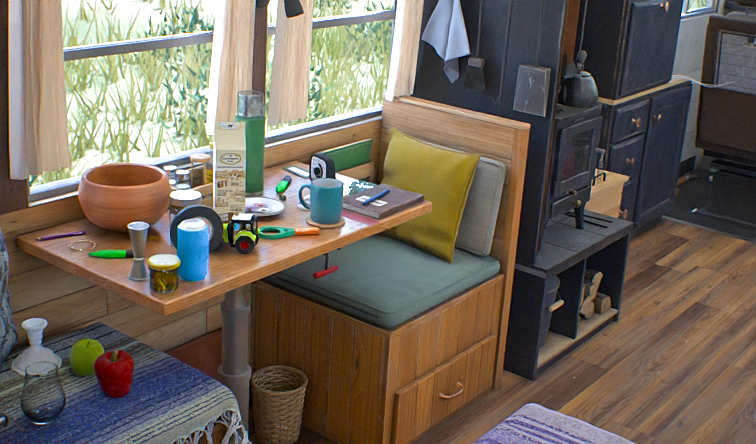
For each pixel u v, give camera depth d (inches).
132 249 88.25
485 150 123.00
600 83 164.78
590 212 151.49
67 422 79.40
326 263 98.75
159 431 80.88
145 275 83.83
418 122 128.28
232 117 107.88
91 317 100.72
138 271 83.47
